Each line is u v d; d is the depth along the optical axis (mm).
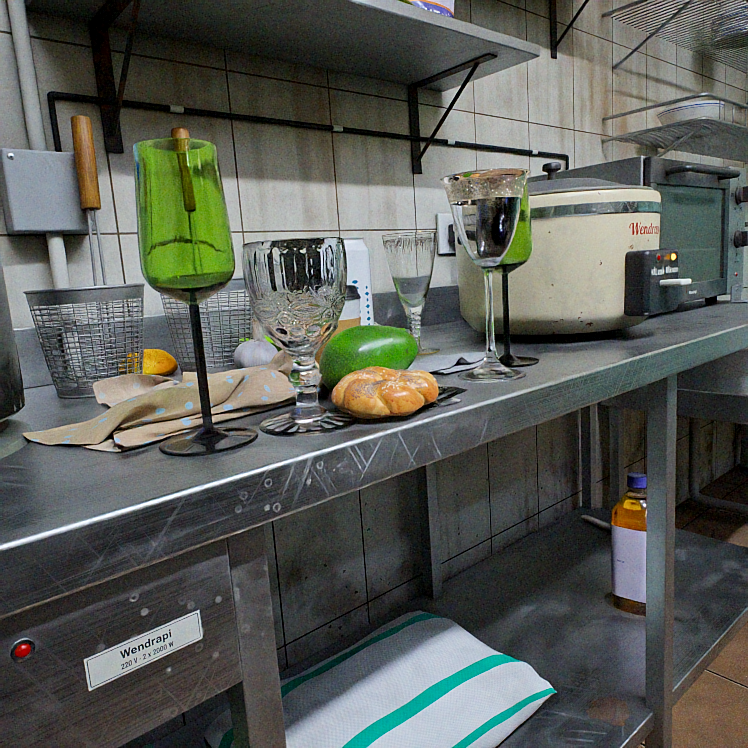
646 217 844
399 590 1304
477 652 956
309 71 1054
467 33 958
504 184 588
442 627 1022
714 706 1233
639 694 975
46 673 334
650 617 916
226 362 887
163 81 894
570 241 819
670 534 886
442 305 1300
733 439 2522
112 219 863
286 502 413
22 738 328
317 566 1154
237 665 412
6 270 784
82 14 794
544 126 1505
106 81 840
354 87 1119
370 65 1069
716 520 2070
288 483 413
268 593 439
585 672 1036
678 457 2181
